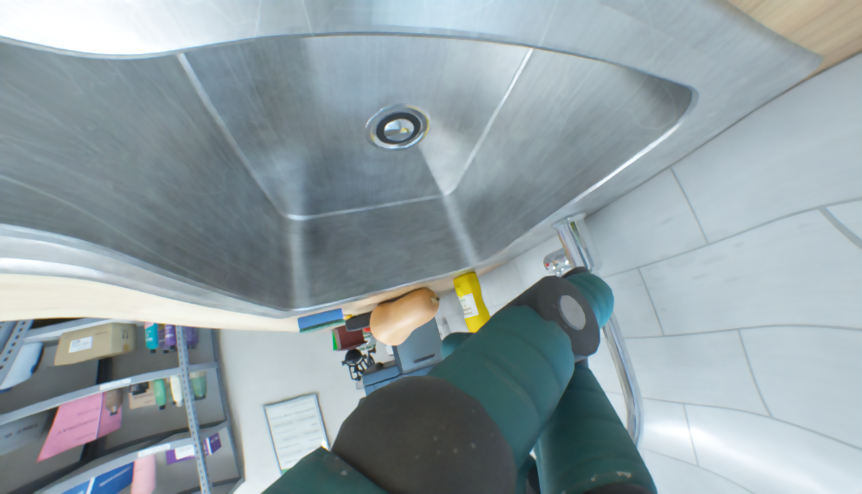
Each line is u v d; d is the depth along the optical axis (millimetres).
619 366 299
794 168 155
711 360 242
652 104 176
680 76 105
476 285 611
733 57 94
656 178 283
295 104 250
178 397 1239
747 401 203
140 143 126
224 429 1508
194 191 188
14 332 1079
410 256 519
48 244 80
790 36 96
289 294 415
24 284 103
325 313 537
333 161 358
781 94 153
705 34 78
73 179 87
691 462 261
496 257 508
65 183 84
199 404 1513
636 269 332
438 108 323
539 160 314
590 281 60
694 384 262
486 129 392
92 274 107
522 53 271
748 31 81
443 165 459
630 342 356
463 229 549
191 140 185
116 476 1086
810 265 155
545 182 315
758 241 187
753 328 197
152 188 137
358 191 455
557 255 372
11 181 73
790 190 159
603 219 370
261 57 191
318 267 466
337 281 469
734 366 216
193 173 188
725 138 200
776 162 164
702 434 249
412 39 224
